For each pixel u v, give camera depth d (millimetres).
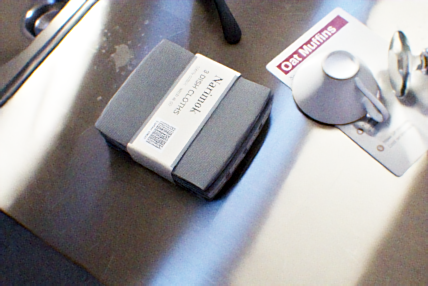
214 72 572
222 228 532
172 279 512
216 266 514
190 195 552
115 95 566
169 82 571
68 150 591
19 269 1464
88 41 663
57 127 606
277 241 520
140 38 658
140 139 540
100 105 615
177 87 567
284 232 524
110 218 547
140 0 688
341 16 643
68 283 1433
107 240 536
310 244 516
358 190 538
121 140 543
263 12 660
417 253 502
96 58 649
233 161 525
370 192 536
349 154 558
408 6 644
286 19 651
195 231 533
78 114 612
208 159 520
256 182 552
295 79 593
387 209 526
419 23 630
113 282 515
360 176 545
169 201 551
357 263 503
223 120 541
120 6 686
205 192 513
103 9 686
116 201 556
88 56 652
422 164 545
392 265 499
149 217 544
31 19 951
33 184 574
